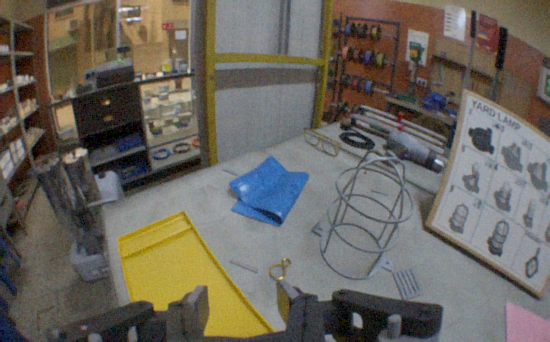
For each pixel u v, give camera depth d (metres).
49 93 1.630
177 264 0.251
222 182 0.449
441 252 0.262
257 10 0.632
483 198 0.238
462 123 0.297
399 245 0.296
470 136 0.280
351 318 0.073
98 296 0.718
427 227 0.326
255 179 0.425
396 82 2.298
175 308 0.070
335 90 3.112
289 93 0.908
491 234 0.206
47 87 1.575
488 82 1.230
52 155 1.878
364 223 0.351
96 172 1.507
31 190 1.089
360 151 0.640
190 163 2.027
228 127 0.740
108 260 0.228
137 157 1.907
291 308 0.064
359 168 0.227
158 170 1.749
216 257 0.278
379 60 2.149
